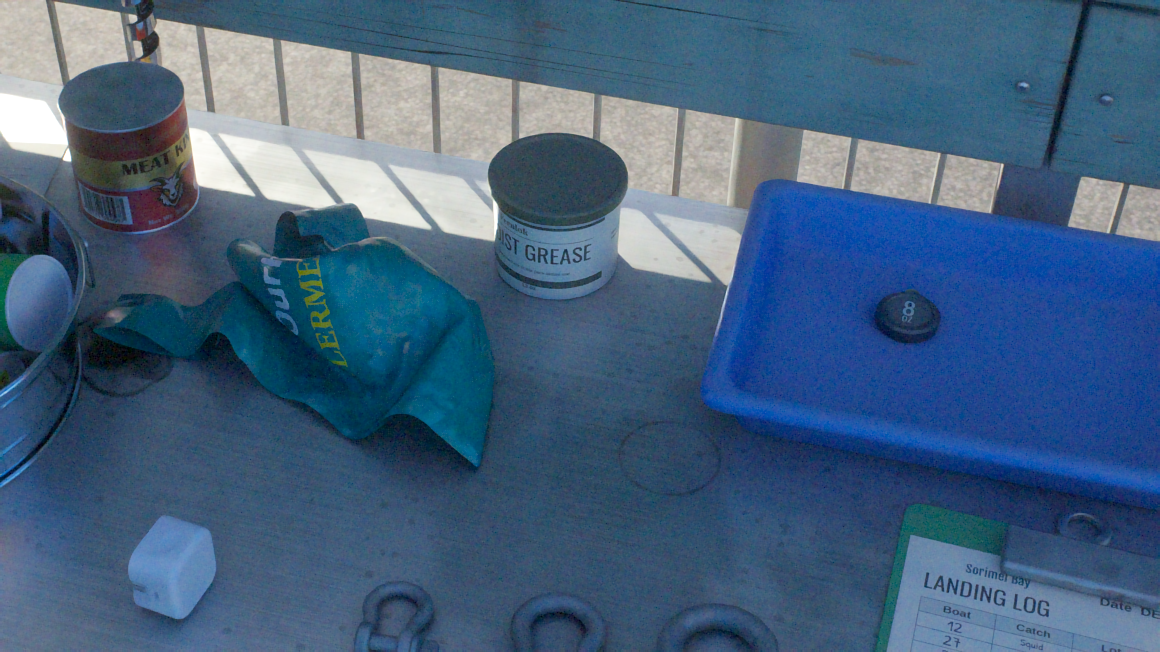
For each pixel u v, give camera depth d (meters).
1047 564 1.090
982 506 1.149
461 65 1.393
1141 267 1.288
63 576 1.087
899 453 1.167
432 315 1.194
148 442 1.176
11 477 1.144
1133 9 1.215
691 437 1.192
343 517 1.129
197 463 1.163
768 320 1.276
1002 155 1.312
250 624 1.062
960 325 1.280
